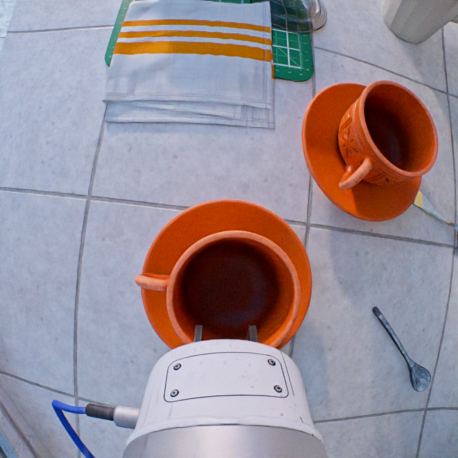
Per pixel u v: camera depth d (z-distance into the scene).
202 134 0.251
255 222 0.233
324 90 0.237
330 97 0.241
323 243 0.248
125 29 0.247
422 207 0.249
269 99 0.253
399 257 0.249
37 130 0.248
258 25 0.254
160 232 0.226
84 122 0.249
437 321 0.247
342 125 0.217
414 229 0.252
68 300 0.239
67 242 0.242
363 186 0.243
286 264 0.173
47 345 0.235
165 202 0.246
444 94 0.264
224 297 0.227
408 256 0.250
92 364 0.236
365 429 0.237
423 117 0.189
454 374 0.243
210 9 0.251
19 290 0.238
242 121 0.250
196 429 0.068
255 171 0.250
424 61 0.266
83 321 0.238
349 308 0.245
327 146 0.243
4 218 0.241
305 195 0.250
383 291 0.247
